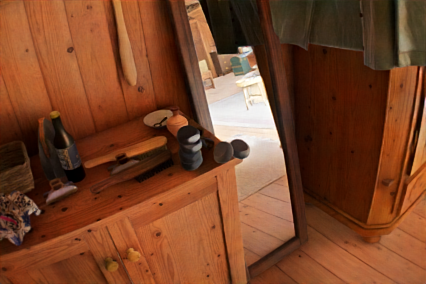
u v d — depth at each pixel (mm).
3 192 781
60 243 689
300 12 1240
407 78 1121
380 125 1220
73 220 734
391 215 1366
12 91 923
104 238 769
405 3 890
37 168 935
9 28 876
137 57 1127
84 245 742
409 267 1248
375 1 932
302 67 1488
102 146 1028
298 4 1230
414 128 1216
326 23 1200
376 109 1217
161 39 1157
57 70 989
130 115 1166
